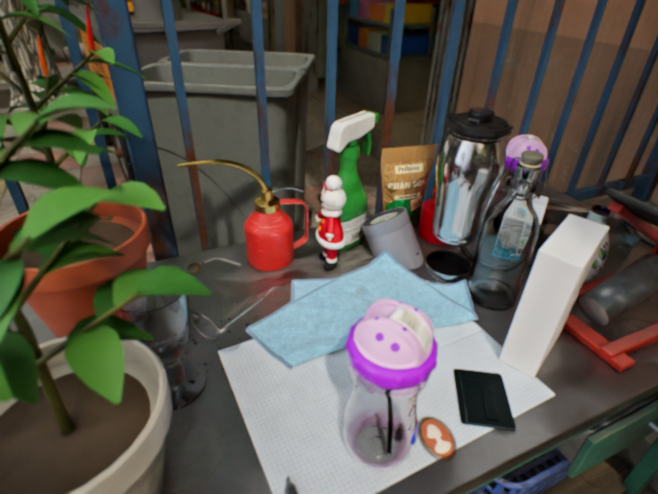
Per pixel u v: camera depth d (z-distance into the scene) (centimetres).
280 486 40.4
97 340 27.5
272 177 131.5
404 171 74.6
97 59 43.9
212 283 65.8
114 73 62.2
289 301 62.8
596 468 96.5
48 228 20.4
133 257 50.0
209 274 67.7
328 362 53.1
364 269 69.2
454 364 53.3
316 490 40.1
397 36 79.2
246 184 133.2
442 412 47.5
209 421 46.1
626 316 61.7
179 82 67.7
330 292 63.9
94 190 23.4
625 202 51.9
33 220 21.1
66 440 33.3
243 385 49.9
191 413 46.8
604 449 54.5
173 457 42.6
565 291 44.8
